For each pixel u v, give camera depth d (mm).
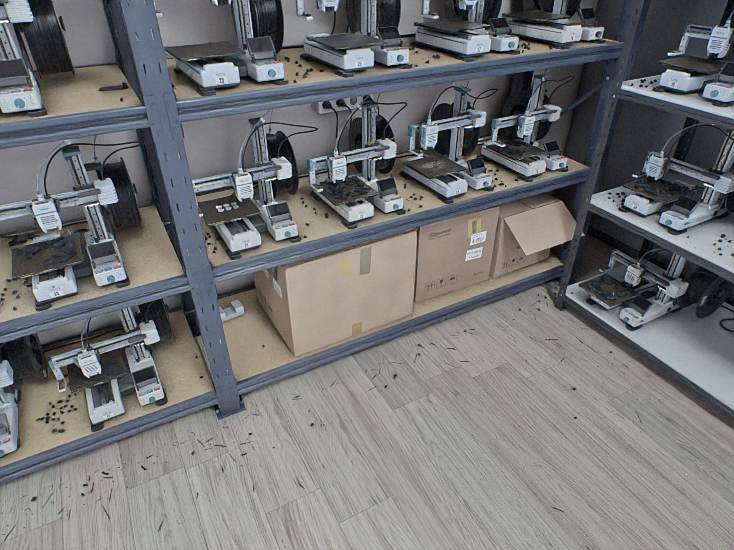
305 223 1870
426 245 2177
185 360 2024
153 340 1856
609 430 1891
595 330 2364
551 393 2043
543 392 2048
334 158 1795
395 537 1560
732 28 1670
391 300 2157
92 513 1628
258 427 1908
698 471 1747
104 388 1817
